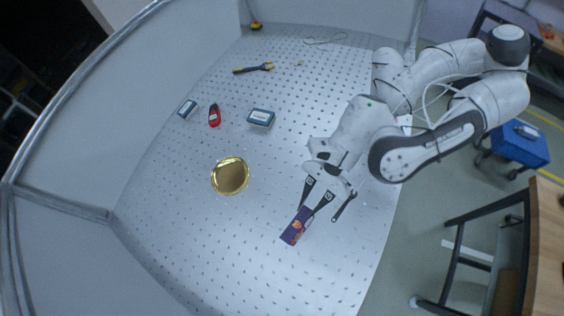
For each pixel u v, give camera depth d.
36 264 0.275
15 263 0.201
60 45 3.193
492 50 0.255
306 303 0.585
